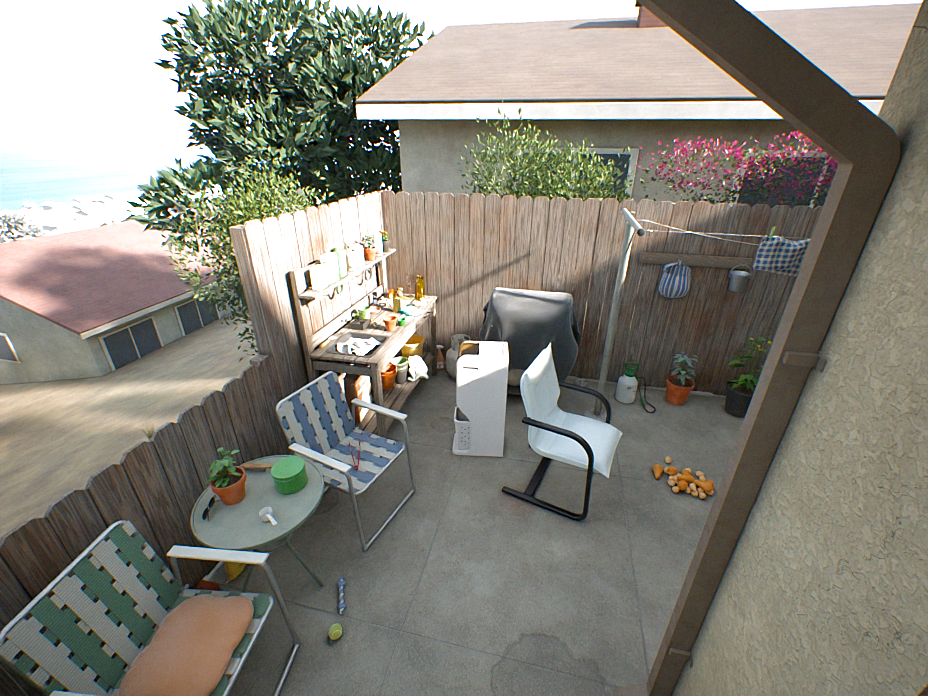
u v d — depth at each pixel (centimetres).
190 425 207.6
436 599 221.3
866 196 80.5
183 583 213.7
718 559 126.6
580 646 201.3
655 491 291.9
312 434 256.2
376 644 201.2
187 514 211.7
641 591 226.4
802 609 91.1
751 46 75.0
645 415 373.8
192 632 160.7
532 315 337.6
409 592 224.6
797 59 74.3
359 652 198.0
